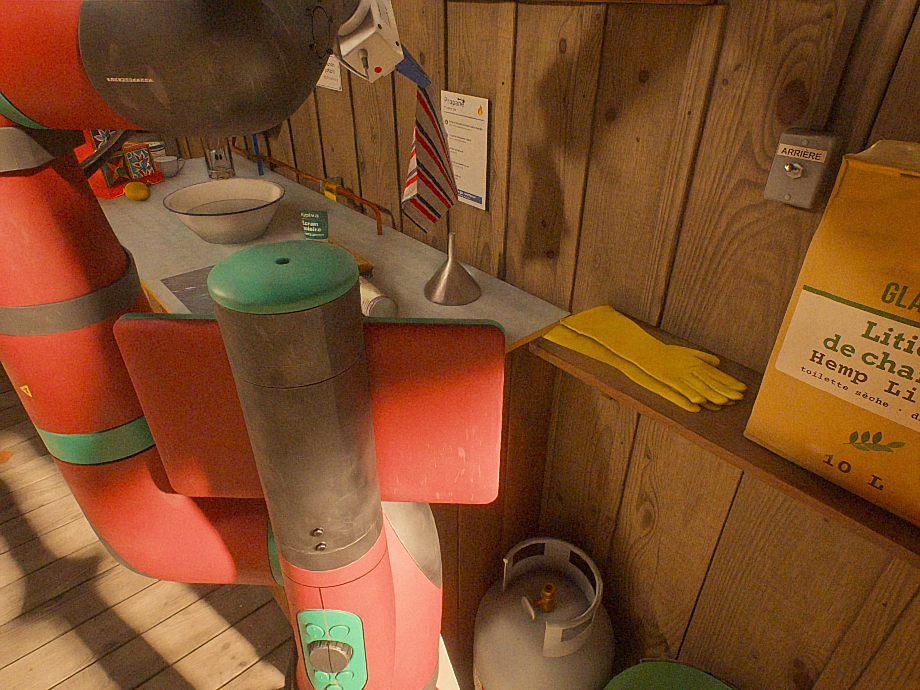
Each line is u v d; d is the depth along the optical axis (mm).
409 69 827
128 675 1480
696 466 1037
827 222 585
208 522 484
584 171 985
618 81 889
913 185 527
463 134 1178
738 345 892
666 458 1084
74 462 447
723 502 1020
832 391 635
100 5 271
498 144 1116
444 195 1001
